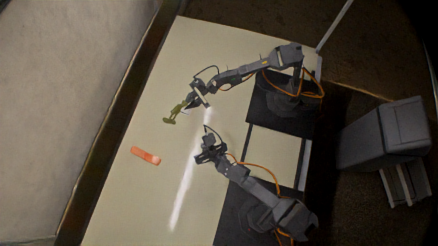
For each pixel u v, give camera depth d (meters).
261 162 1.174
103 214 1.118
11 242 0.765
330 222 1.785
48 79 0.911
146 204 1.127
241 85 1.314
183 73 1.350
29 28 0.736
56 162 1.117
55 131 1.049
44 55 0.849
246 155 1.188
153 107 1.288
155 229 1.090
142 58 0.396
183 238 1.074
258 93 1.266
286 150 1.189
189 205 1.120
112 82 1.450
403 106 1.270
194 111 1.273
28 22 0.723
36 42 0.789
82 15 0.986
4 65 0.687
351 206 1.816
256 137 1.216
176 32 1.447
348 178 1.888
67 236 0.309
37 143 0.951
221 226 1.061
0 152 0.766
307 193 1.865
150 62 0.393
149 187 1.152
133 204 1.129
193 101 1.028
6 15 0.626
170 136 1.232
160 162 1.190
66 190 1.267
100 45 1.202
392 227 1.740
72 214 0.319
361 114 2.067
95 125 1.396
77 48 1.030
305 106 1.223
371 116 1.483
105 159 0.342
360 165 1.672
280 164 1.168
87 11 1.009
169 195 1.137
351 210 1.806
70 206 0.322
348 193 1.850
